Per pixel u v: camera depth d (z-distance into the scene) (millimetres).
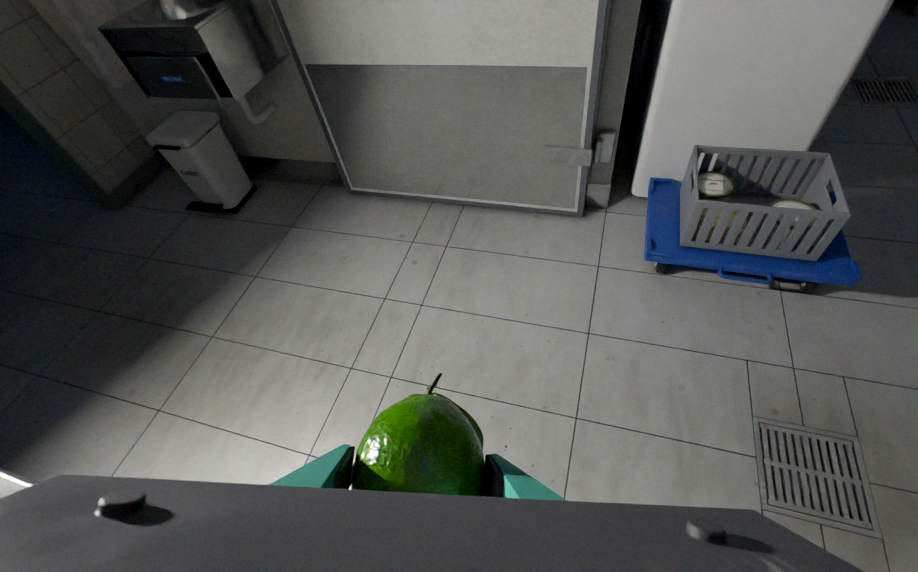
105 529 62
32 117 1865
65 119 1986
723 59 1327
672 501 1134
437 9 1330
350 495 81
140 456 1392
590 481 1188
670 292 1535
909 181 1724
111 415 1499
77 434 1469
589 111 1444
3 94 1798
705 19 1262
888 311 1392
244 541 62
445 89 1530
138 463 1378
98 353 1678
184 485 79
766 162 1534
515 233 1805
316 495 80
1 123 3127
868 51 2336
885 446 1155
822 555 73
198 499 74
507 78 1437
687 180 1494
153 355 1640
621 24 1297
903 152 1829
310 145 2030
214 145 1922
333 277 1776
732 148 1436
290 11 1466
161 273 1919
